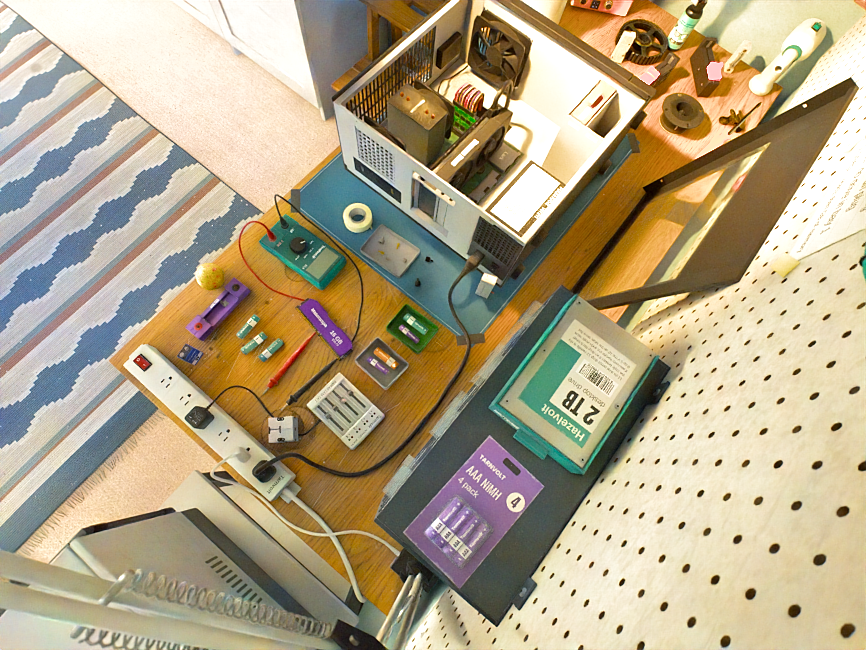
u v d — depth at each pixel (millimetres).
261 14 1573
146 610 200
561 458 429
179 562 686
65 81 1882
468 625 472
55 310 1618
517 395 440
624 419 471
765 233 509
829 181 465
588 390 446
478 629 444
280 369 797
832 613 171
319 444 779
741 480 270
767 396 306
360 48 1782
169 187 1780
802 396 275
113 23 1987
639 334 695
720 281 509
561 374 449
